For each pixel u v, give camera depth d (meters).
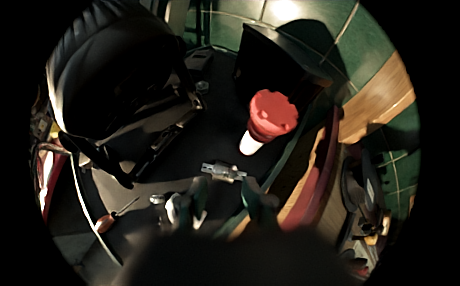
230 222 0.149
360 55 0.080
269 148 0.214
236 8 0.186
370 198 0.064
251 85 0.207
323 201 0.113
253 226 0.208
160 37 0.056
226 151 0.202
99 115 0.066
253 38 0.146
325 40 0.126
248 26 0.137
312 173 0.159
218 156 0.197
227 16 0.224
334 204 0.102
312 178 0.150
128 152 0.176
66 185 0.340
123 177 0.134
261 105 0.100
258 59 0.158
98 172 0.148
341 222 0.092
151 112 0.214
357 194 0.085
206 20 0.270
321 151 0.174
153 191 0.161
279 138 0.226
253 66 0.180
